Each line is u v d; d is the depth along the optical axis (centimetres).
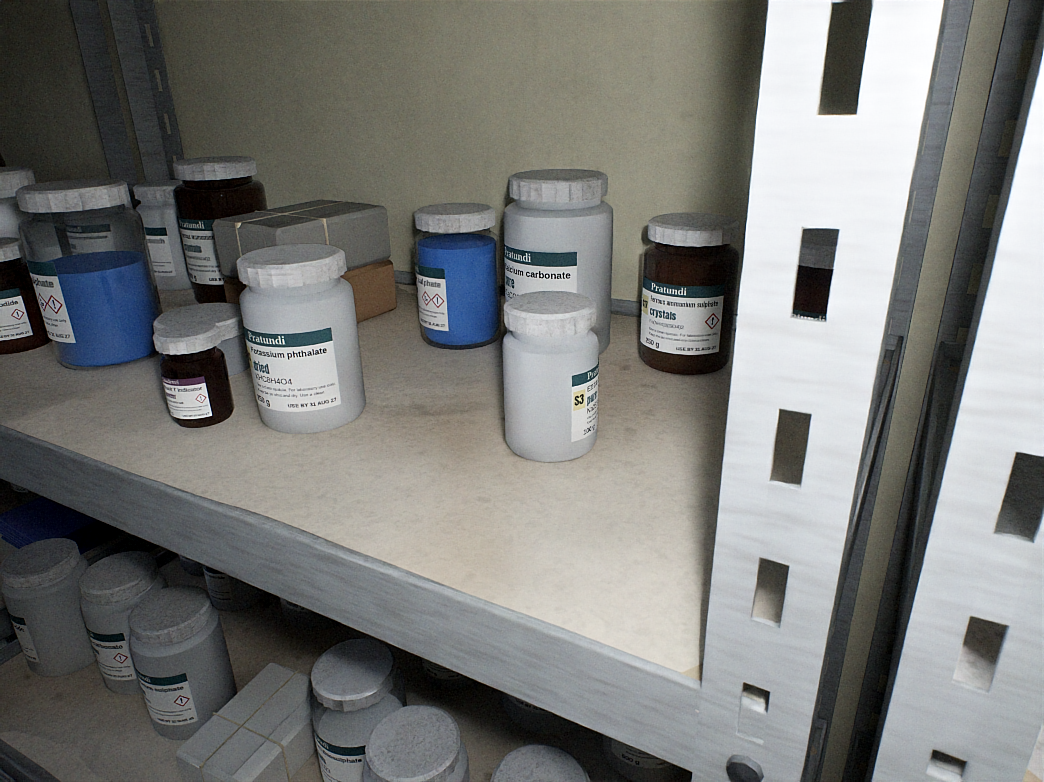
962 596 19.7
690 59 60.4
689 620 30.5
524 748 57.7
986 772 21.2
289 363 45.0
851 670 73.4
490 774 71.4
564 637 28.2
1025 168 15.8
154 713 74.7
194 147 92.9
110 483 41.6
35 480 46.3
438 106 73.5
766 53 17.4
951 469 18.7
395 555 34.8
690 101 61.6
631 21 61.6
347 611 34.6
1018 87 49.7
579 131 67.3
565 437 42.1
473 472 42.2
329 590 34.7
